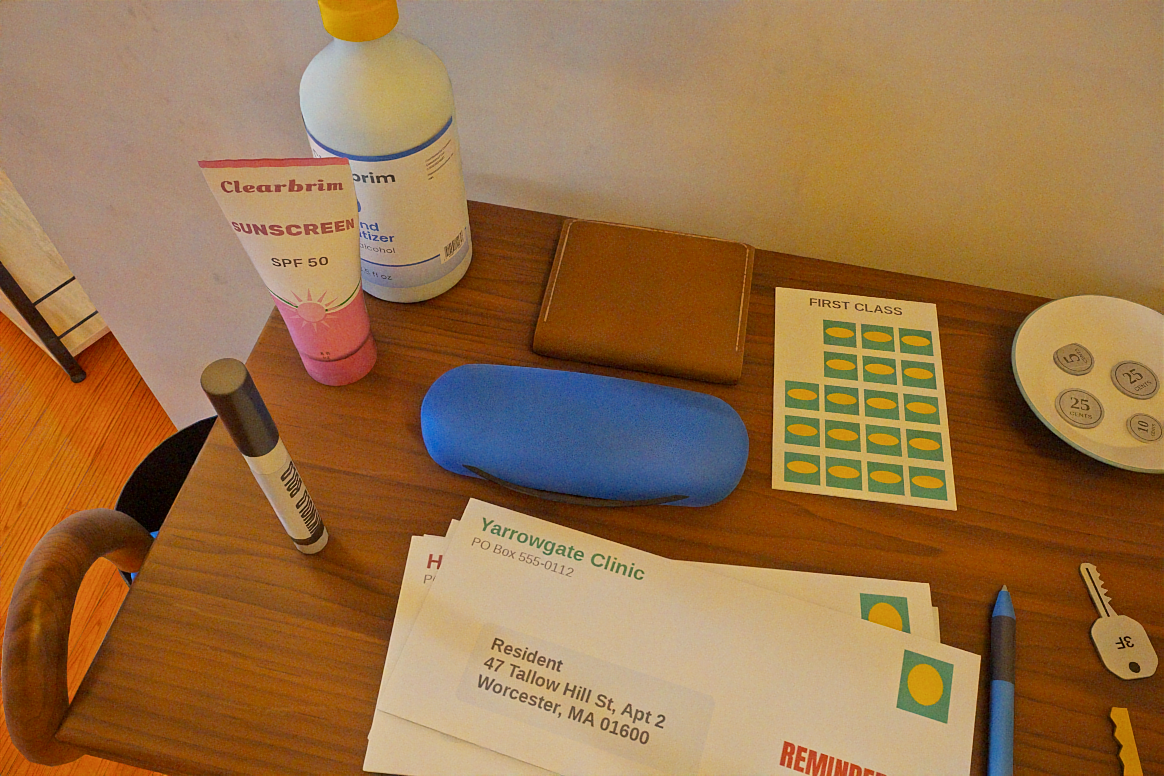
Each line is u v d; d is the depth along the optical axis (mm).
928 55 466
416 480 464
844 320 521
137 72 593
